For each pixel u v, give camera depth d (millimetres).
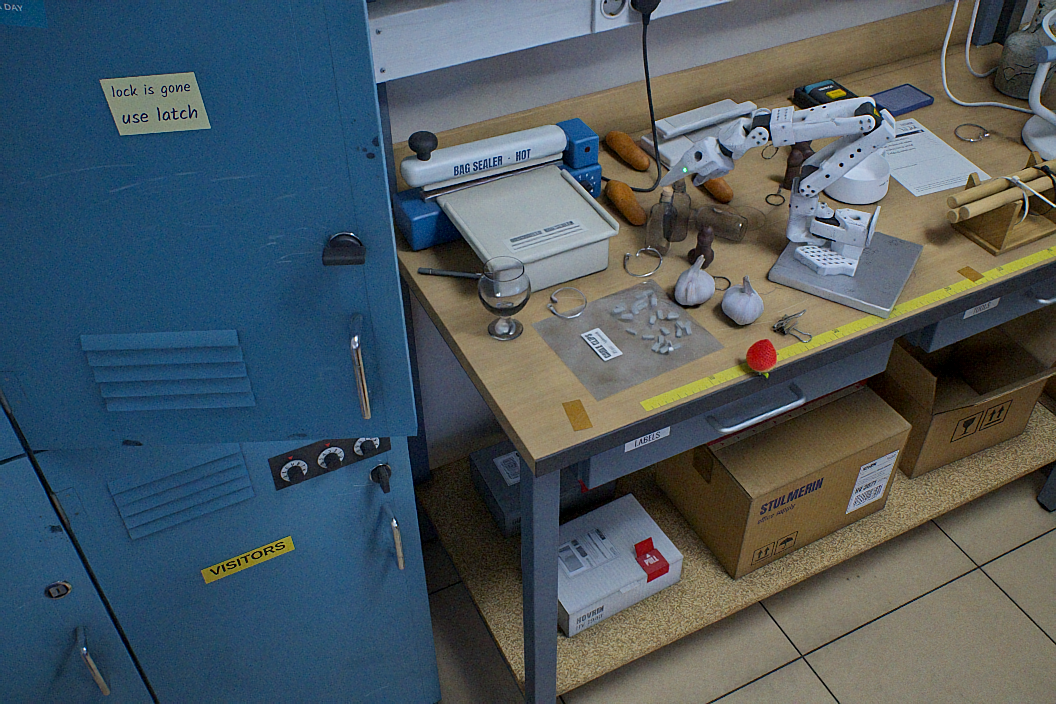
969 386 2204
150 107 805
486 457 1971
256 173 851
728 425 1416
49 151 828
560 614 1746
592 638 1754
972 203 1420
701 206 1579
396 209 1503
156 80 790
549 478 1271
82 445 1063
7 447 1049
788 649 1957
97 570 1212
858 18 1875
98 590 1252
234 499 1239
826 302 1400
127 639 1310
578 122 1552
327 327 968
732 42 1772
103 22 757
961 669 1920
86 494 1134
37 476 1090
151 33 764
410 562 1487
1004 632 1979
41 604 1204
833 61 1864
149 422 1044
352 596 1473
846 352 1352
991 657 1939
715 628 1994
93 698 1350
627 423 1232
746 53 1802
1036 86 1573
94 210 868
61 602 1218
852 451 1760
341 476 1307
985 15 1943
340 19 764
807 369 1334
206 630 1371
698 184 1489
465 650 1964
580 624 1745
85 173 843
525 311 1393
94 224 878
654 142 1607
